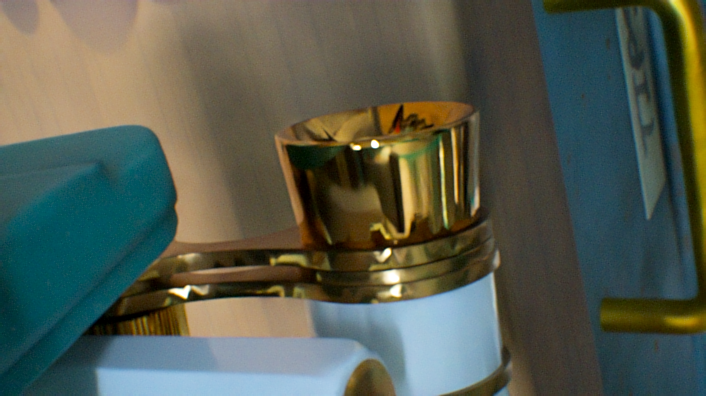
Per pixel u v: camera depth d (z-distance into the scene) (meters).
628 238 0.379
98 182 0.120
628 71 0.378
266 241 0.142
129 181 0.126
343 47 0.209
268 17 0.212
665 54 0.425
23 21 0.233
